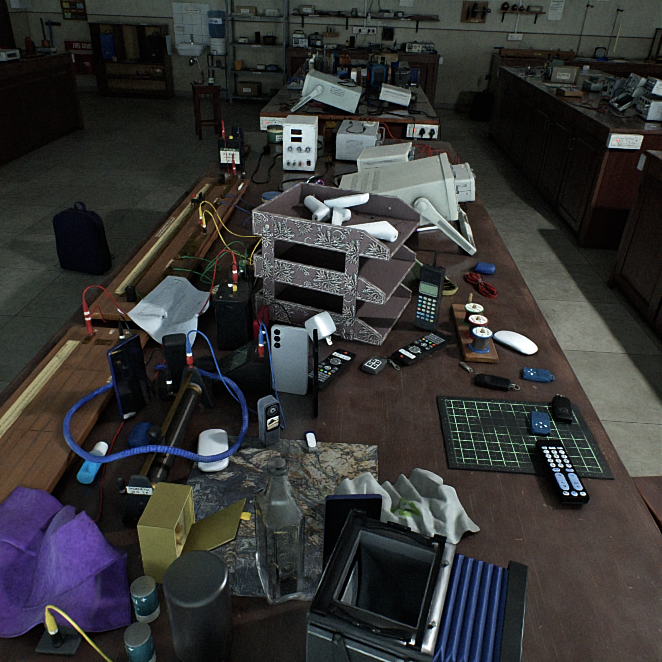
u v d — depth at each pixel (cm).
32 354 291.5
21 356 289.7
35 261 387.5
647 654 77.2
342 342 143.1
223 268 178.2
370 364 132.6
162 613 79.9
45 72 643.8
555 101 518.0
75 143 671.3
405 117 405.6
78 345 131.9
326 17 901.7
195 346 139.2
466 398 124.4
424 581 73.2
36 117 631.2
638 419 263.1
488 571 67.2
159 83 965.2
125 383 111.5
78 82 973.6
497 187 576.0
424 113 421.8
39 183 535.4
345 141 289.2
